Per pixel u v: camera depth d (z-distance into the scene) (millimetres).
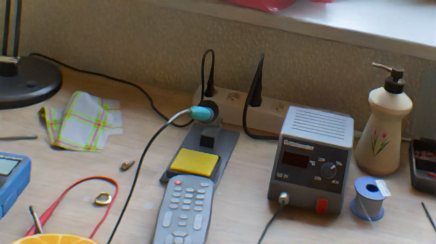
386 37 948
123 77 1071
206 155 828
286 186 773
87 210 719
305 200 776
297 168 782
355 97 1020
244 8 968
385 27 988
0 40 1083
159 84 1066
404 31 984
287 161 785
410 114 1015
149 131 906
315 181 775
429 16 1089
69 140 838
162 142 884
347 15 1016
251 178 834
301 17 967
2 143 818
